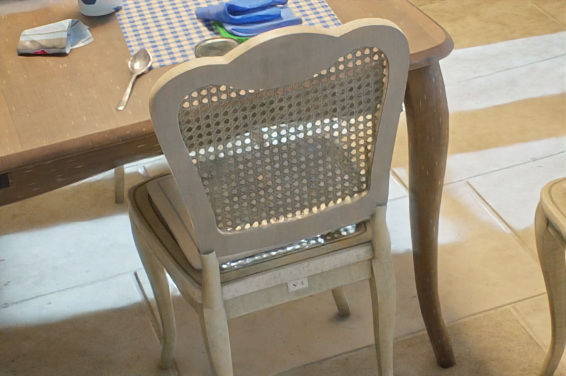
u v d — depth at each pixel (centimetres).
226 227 230.2
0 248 343.4
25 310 318.7
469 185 344.7
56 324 312.5
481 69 398.3
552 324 268.3
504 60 401.6
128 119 232.1
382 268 247.0
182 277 242.2
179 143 215.6
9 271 333.8
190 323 306.9
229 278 240.1
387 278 248.0
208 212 225.5
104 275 327.6
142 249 275.2
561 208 247.3
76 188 365.1
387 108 225.5
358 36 214.5
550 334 289.2
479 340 290.2
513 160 352.1
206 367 292.6
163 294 281.1
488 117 373.1
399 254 321.2
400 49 219.5
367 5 261.8
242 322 305.1
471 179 347.1
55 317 314.9
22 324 314.0
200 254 230.7
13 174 234.7
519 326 292.8
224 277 240.6
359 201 234.9
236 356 294.7
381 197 236.5
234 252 232.2
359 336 295.9
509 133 364.3
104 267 330.6
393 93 224.2
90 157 237.9
